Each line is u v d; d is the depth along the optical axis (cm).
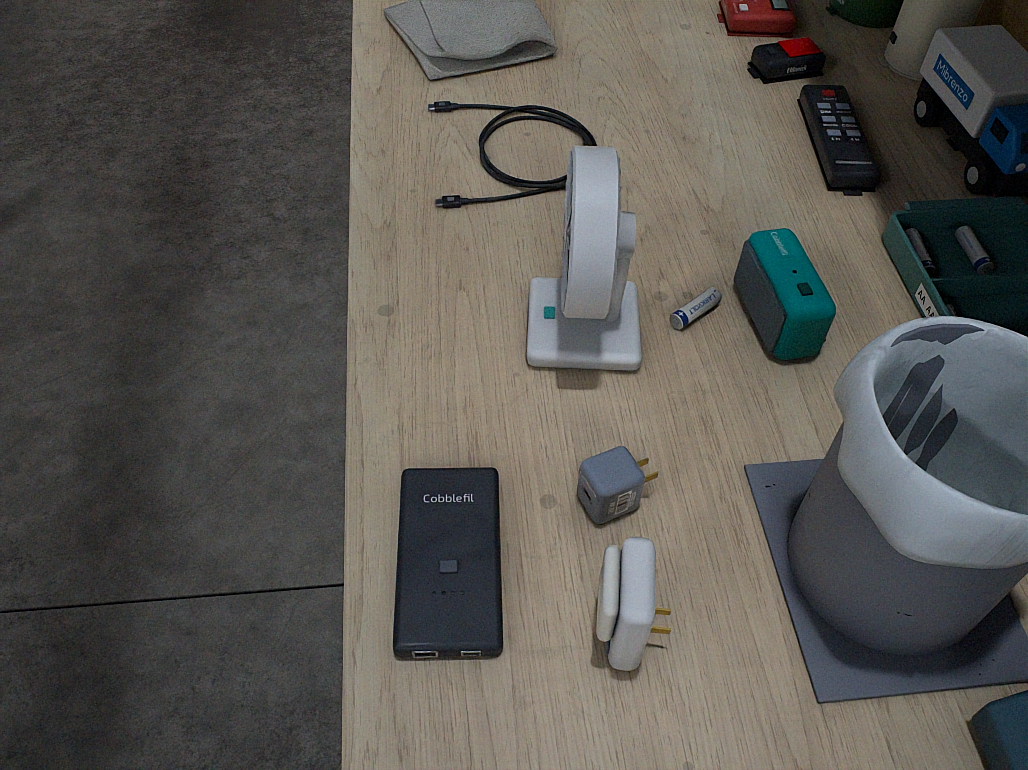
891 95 96.6
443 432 67.2
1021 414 53.7
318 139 236.8
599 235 60.0
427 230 81.2
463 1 102.1
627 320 72.4
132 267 205.3
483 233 81.1
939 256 80.1
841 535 53.0
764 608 59.0
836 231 82.5
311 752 139.6
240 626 152.2
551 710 54.5
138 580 156.9
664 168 87.6
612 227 59.9
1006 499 56.9
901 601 52.2
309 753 139.5
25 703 143.1
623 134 90.9
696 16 105.8
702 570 60.6
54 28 268.2
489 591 57.6
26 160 228.7
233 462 172.8
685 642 57.4
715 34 103.4
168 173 226.7
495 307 75.4
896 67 99.0
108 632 150.9
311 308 198.6
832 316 68.7
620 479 60.0
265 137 236.8
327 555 160.9
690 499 64.1
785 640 57.6
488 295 76.3
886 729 54.2
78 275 203.4
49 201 219.0
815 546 56.3
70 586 155.9
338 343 192.4
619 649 53.4
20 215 215.6
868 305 76.6
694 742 53.5
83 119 240.1
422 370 70.9
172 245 210.2
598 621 53.0
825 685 55.4
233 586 156.7
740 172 87.6
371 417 67.9
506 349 72.5
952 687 55.5
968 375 54.5
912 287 76.9
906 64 97.9
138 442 175.2
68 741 139.6
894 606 52.8
